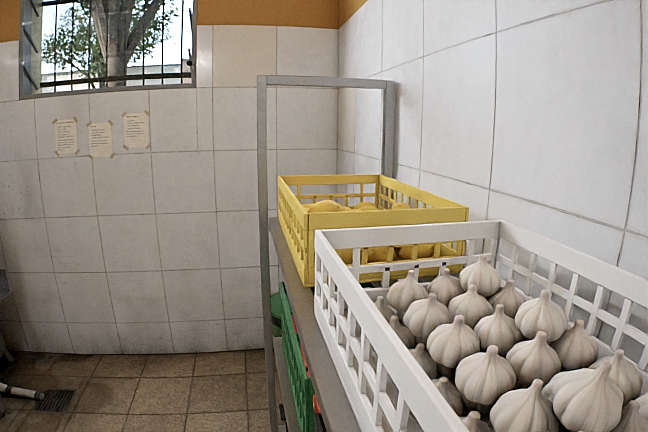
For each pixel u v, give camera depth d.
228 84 1.790
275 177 1.946
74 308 1.861
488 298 0.443
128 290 1.909
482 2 0.680
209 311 2.034
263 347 2.155
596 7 0.411
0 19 1.441
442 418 0.174
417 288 0.448
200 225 1.918
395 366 0.240
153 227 1.867
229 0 1.697
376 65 1.332
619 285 0.351
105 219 1.802
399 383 0.232
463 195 0.823
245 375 1.895
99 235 1.812
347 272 0.371
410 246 0.738
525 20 0.566
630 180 0.398
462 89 0.797
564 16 0.475
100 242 1.821
